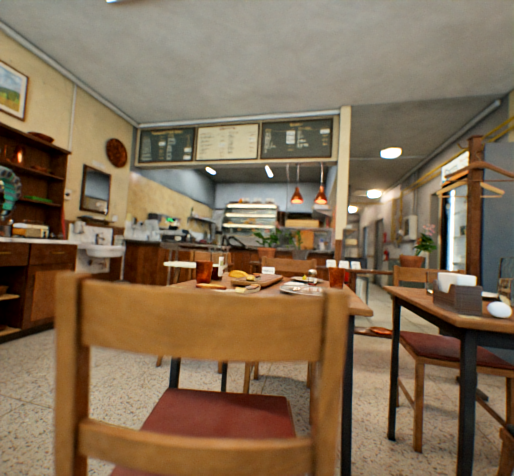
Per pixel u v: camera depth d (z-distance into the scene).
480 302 0.720
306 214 7.459
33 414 1.259
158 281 3.723
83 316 0.340
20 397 1.385
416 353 1.219
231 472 0.326
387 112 3.262
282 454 0.332
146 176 4.318
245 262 3.426
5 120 2.338
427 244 1.826
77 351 0.340
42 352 1.937
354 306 0.741
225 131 3.662
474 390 0.674
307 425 1.295
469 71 2.493
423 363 1.178
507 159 2.164
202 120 3.710
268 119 3.521
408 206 5.488
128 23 2.174
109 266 3.612
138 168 4.112
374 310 4.164
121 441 0.334
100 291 0.331
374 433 1.269
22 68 2.452
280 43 2.280
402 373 1.946
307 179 6.469
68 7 2.059
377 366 2.042
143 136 3.995
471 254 1.802
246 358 0.319
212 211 7.207
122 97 3.281
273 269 1.420
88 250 3.028
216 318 0.314
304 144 3.376
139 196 4.166
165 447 0.326
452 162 2.608
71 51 2.541
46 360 1.815
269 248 2.108
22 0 2.000
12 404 1.323
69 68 2.795
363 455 1.126
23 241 2.107
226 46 2.350
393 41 2.195
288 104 3.215
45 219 2.686
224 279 1.196
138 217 4.167
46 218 2.683
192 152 3.761
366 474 1.030
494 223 2.157
